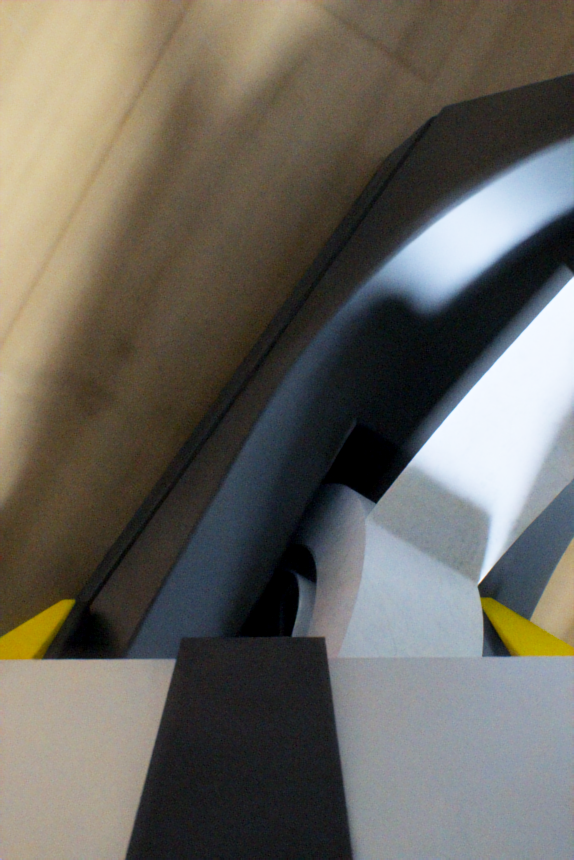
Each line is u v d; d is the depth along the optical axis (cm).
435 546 11.9
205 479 12.4
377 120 15.5
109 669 5.0
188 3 14.5
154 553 12.3
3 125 14.2
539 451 11.4
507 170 10.7
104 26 14.3
